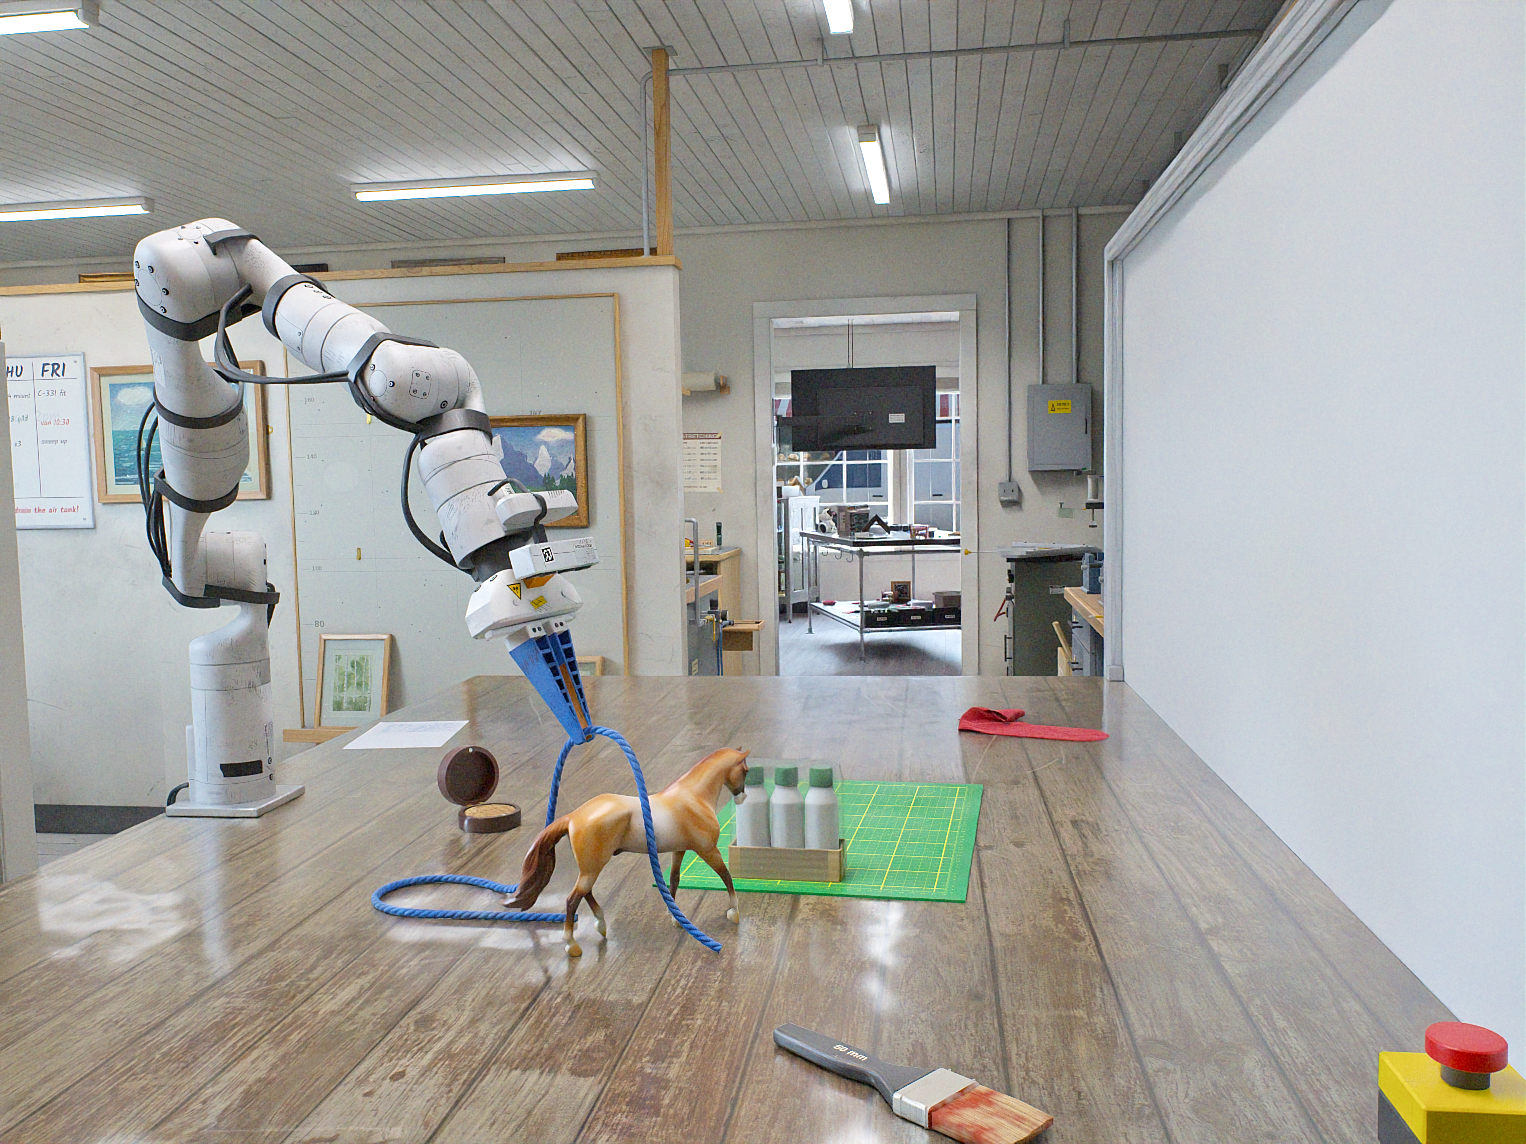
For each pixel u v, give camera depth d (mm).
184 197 6296
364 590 4524
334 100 4771
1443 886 924
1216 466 1629
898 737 1920
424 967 1035
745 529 7367
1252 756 1462
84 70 4383
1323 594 1196
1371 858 1073
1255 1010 922
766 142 5481
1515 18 800
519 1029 914
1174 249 1887
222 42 4135
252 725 1548
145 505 1531
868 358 12041
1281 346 1329
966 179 6238
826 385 7563
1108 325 2383
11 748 2207
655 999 962
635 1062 858
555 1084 829
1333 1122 761
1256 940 1059
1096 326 6983
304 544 4545
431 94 4720
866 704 2206
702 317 7308
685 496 7405
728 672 6961
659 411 4342
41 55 4221
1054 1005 937
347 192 6254
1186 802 1508
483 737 1981
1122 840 1357
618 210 6787
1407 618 988
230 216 6750
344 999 974
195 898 1223
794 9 3942
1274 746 1369
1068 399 6945
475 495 1106
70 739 4781
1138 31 4194
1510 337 811
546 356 4356
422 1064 861
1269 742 1389
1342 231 1133
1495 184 830
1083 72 4612
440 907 1183
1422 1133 672
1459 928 897
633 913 1156
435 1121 783
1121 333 2381
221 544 1528
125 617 4707
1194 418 1758
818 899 1185
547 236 7377
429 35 4107
